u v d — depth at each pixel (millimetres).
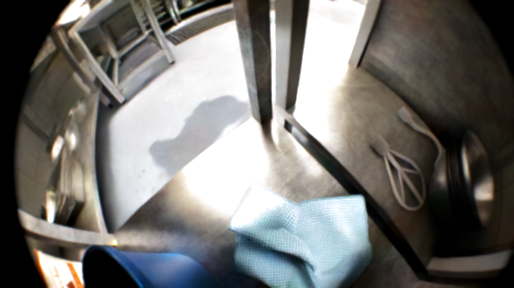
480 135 177
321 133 356
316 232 275
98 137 638
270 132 359
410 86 365
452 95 232
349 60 453
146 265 128
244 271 238
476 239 117
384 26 288
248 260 251
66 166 228
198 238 275
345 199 297
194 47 900
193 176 323
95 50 741
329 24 1047
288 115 380
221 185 315
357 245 249
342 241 254
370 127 363
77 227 246
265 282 224
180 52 893
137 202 493
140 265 119
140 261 128
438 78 250
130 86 797
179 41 983
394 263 237
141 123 642
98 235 204
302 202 298
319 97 399
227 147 347
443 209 205
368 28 303
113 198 494
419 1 117
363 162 328
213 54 828
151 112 664
